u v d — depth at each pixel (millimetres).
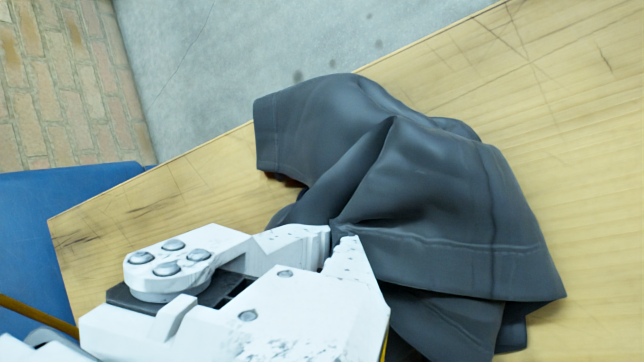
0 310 385
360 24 1029
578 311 153
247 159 232
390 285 170
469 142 141
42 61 1274
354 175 157
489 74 159
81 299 362
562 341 157
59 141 1252
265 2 1176
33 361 53
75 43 1383
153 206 286
